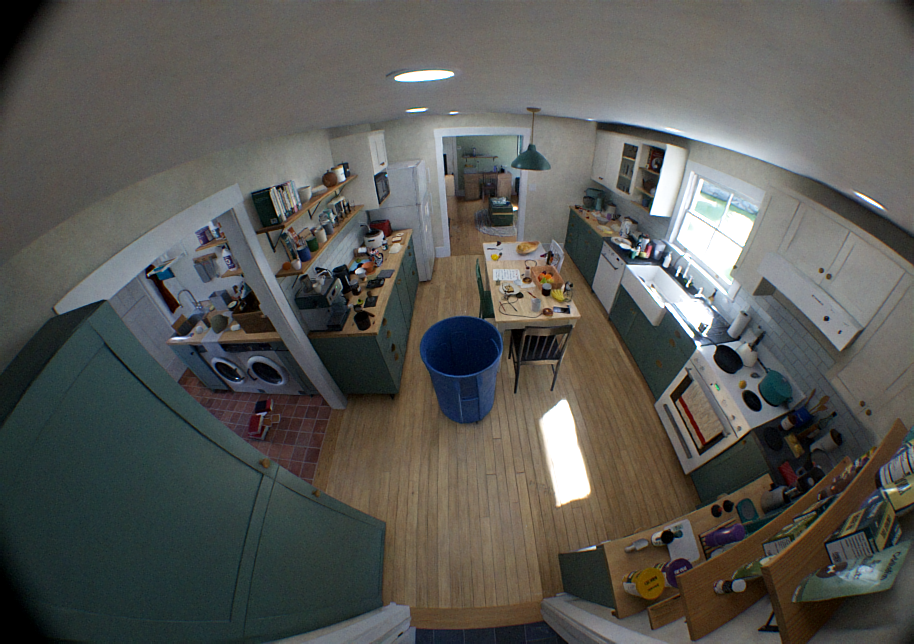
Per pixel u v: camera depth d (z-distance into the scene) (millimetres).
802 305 895
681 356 1901
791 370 1200
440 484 1872
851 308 630
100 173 171
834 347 857
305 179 1745
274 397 2410
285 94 354
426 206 3629
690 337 1764
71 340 142
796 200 888
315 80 326
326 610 650
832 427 801
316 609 607
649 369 2378
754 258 1315
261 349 1944
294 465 1886
